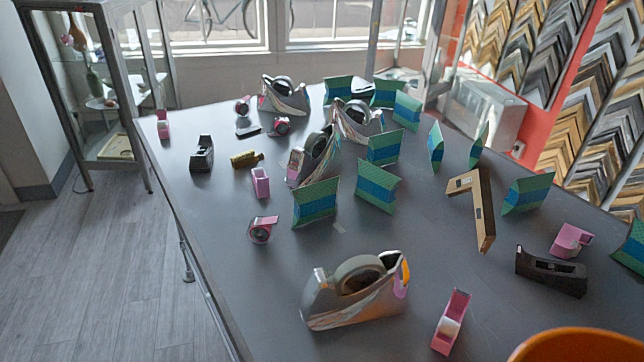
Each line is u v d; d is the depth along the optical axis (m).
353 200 1.060
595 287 0.838
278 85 1.463
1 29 1.963
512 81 2.641
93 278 1.868
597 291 0.829
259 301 0.776
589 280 0.854
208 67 2.960
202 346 1.601
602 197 2.067
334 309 0.726
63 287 1.818
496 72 2.779
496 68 2.757
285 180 1.104
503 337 0.729
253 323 0.734
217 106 1.527
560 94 2.290
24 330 1.630
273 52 2.990
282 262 0.864
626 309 0.793
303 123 1.433
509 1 2.565
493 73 2.793
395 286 0.725
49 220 2.194
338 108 1.301
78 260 1.958
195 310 1.742
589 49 2.044
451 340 0.709
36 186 2.279
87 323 1.668
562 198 1.104
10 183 2.231
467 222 1.001
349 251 0.900
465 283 0.834
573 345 0.441
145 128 1.355
